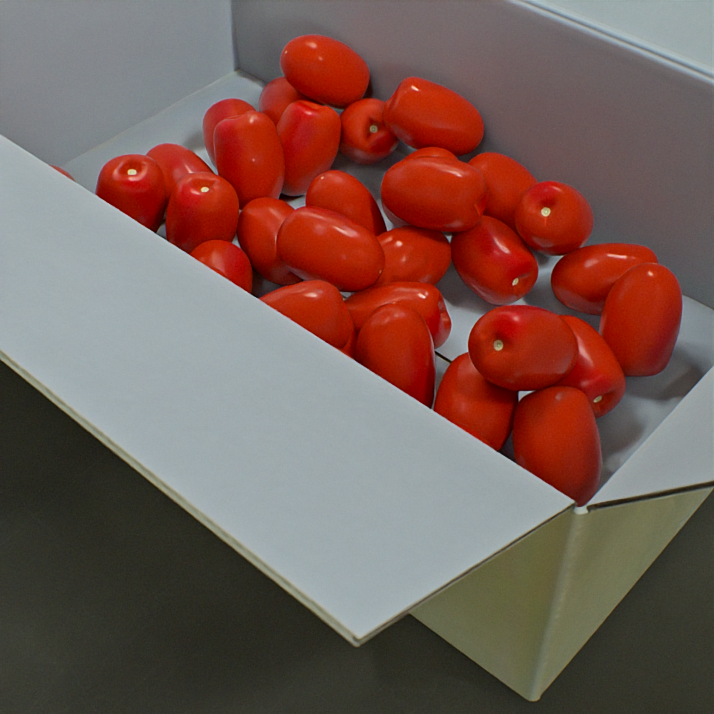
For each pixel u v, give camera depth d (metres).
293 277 0.688
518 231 0.663
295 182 0.744
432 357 0.600
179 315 0.429
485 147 0.747
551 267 0.721
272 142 0.709
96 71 0.771
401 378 0.589
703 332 0.675
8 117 0.733
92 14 0.744
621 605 0.546
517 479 0.393
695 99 0.613
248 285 0.662
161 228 0.746
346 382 0.421
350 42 0.779
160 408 0.362
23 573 0.555
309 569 0.310
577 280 0.659
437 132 0.709
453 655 0.525
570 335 0.571
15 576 0.554
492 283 0.663
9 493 0.591
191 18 0.817
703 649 0.528
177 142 0.813
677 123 0.630
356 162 0.774
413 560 0.329
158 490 0.594
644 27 0.623
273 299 0.565
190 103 0.850
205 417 0.366
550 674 0.496
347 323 0.576
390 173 0.669
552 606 0.443
